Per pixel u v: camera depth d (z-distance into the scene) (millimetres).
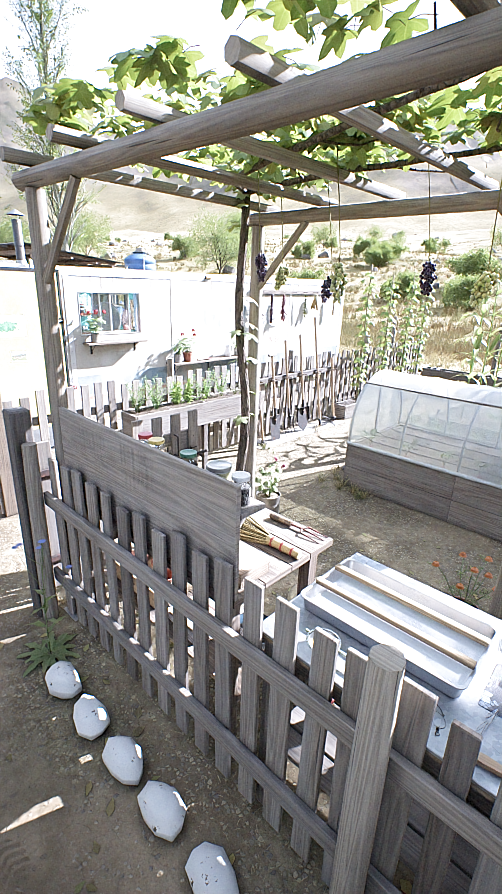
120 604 2667
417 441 3993
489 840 932
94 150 1477
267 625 1418
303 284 7671
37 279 1977
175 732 1920
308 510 3867
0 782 1707
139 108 1236
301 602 1527
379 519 3757
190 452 1606
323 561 3154
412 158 1883
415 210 2147
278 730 1407
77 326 5050
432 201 2081
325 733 1266
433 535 3540
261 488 3639
